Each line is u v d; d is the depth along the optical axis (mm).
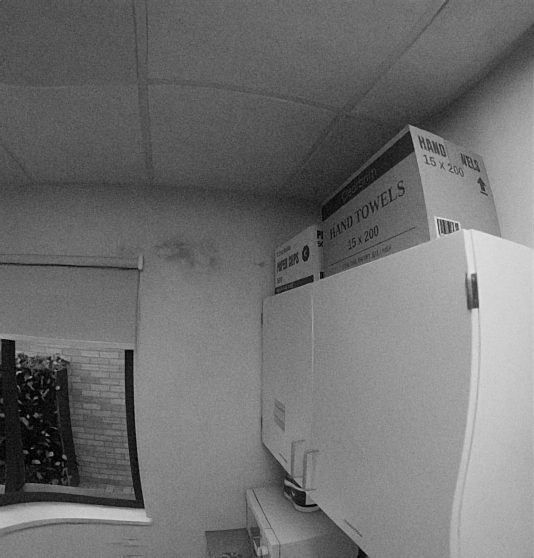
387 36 504
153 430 1182
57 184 1203
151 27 488
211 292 1339
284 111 843
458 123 686
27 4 423
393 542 402
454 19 439
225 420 1273
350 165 1155
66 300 1142
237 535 1129
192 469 1197
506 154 543
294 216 1503
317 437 772
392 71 622
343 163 1143
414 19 448
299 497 1022
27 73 547
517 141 506
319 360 800
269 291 1412
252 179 1300
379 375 548
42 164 1006
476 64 528
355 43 546
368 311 600
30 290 1098
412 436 435
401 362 491
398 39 506
